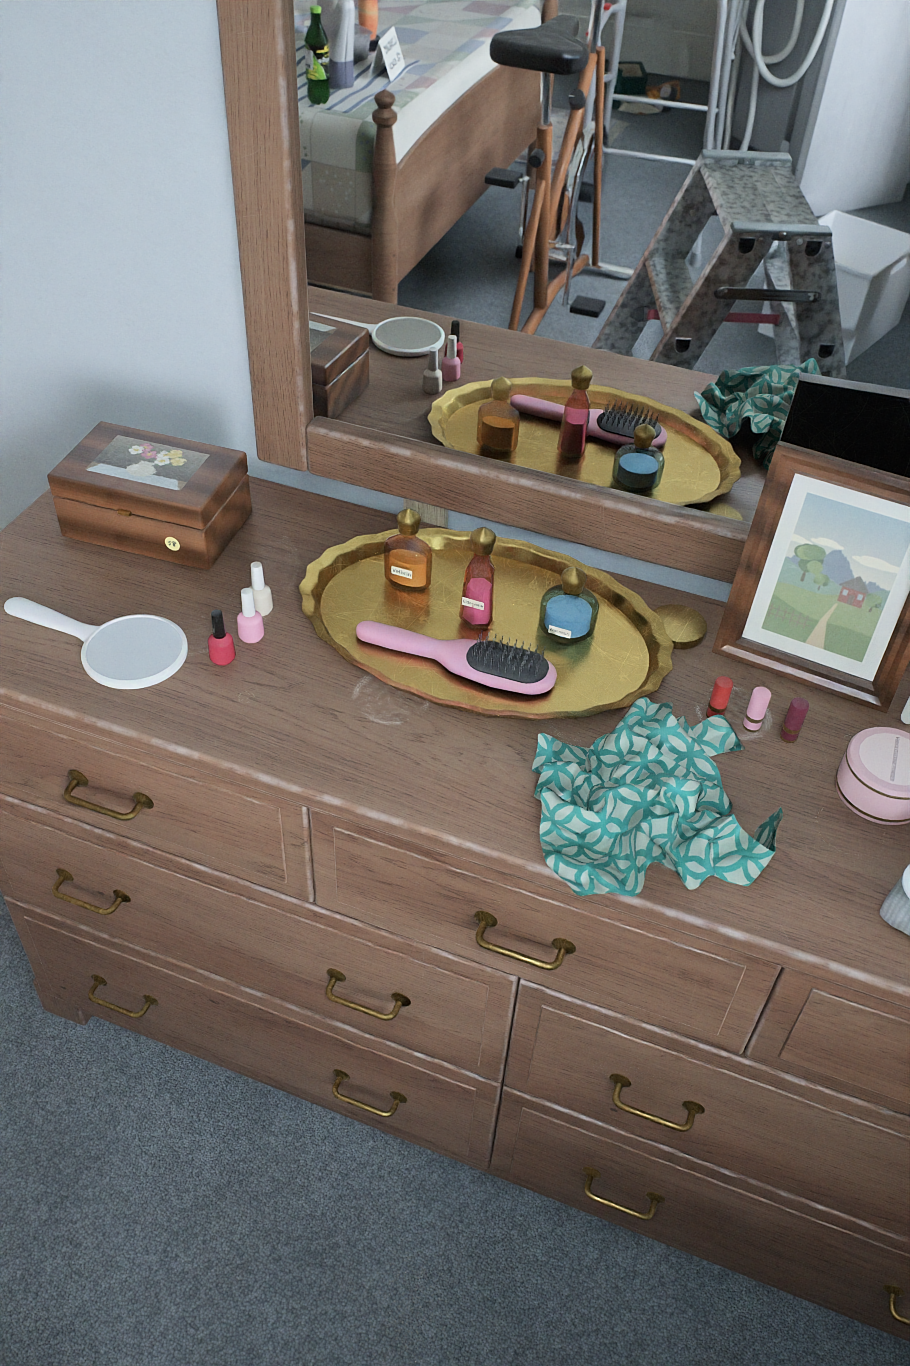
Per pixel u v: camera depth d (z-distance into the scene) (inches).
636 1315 61.88
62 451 68.20
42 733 50.01
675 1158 54.66
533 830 44.21
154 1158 66.81
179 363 60.59
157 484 52.92
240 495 55.70
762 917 41.79
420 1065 57.96
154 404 63.12
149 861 54.29
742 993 44.14
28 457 69.63
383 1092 61.34
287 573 54.62
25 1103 68.83
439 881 46.40
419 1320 61.27
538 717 47.34
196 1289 61.91
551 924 45.53
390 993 53.95
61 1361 59.21
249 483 59.70
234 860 51.16
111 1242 63.43
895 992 40.08
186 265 56.39
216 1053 66.03
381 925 50.48
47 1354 59.41
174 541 53.55
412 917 48.91
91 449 54.74
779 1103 48.03
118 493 52.57
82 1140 67.38
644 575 58.64
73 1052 71.25
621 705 48.04
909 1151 46.86
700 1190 55.61
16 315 62.52
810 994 42.49
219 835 50.23
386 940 51.16
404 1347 60.32
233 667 49.92
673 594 54.68
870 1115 46.40
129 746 47.59
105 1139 67.48
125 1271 62.40
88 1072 70.37
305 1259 63.22
